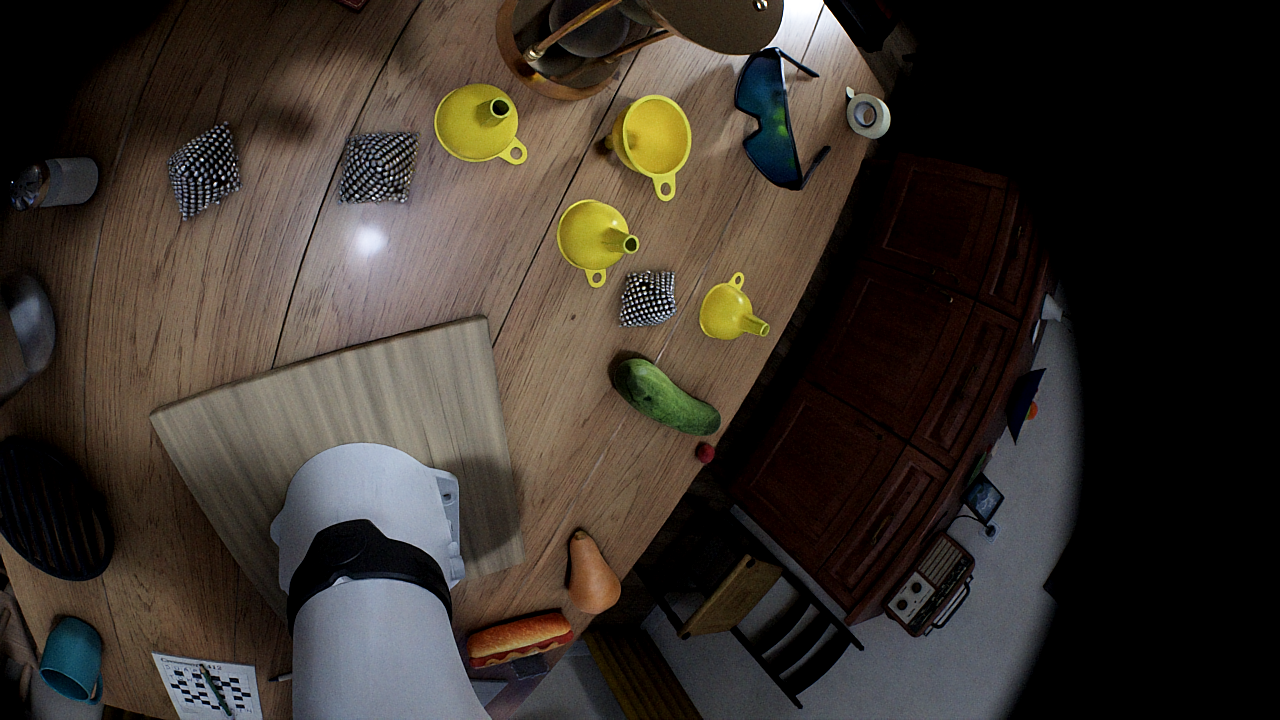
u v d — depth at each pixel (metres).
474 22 0.231
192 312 0.272
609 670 1.749
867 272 1.159
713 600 1.450
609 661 1.839
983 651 0.817
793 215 0.397
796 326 1.525
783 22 0.273
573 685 1.846
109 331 0.249
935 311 0.935
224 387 0.300
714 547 2.001
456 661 0.238
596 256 0.324
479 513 0.442
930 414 0.924
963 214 0.822
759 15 0.132
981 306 0.788
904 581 0.988
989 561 0.904
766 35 0.139
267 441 0.331
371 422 0.354
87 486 0.283
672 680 1.843
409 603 0.250
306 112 0.233
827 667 1.316
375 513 0.306
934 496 0.873
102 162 0.187
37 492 0.258
